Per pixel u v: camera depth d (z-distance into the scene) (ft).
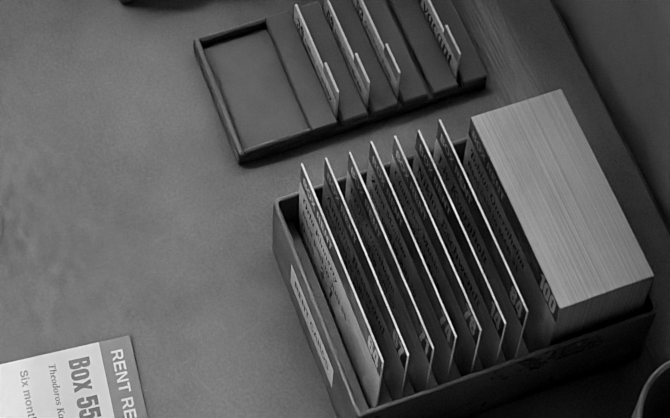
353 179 3.384
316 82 3.734
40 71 3.819
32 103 3.782
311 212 3.379
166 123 3.748
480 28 3.839
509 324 3.314
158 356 3.500
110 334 3.525
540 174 3.352
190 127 3.742
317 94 3.720
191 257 3.599
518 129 3.400
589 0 3.849
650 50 3.617
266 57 3.794
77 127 3.750
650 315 3.325
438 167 3.477
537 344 3.399
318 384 3.462
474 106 3.746
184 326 3.528
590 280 3.246
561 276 3.251
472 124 3.416
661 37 3.548
